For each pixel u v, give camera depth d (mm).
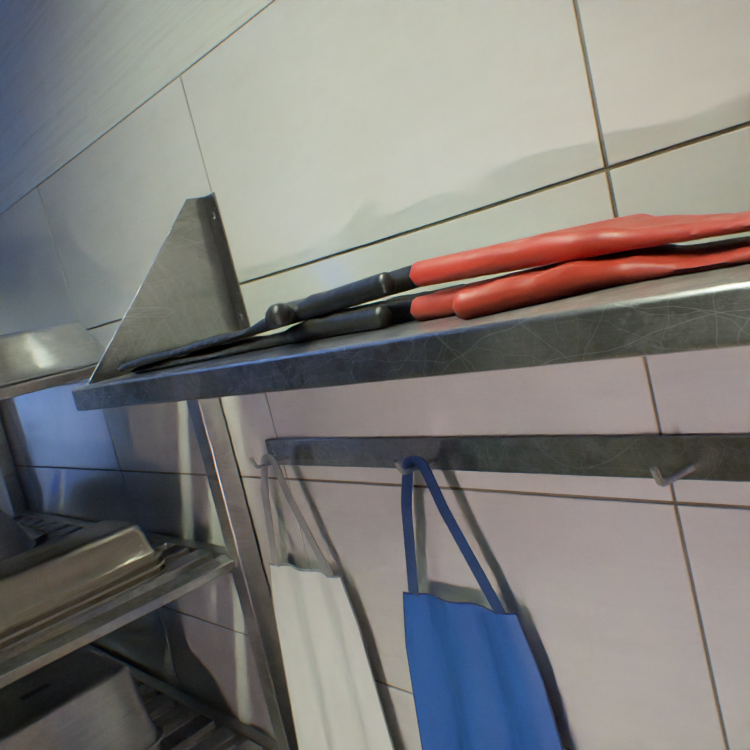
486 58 697
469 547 819
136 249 1280
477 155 730
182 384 732
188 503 1381
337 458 1006
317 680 1133
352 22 804
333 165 879
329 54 840
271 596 1241
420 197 794
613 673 768
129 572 1193
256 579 1218
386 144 811
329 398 997
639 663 742
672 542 683
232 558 1217
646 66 596
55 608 1125
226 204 1055
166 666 1651
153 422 1402
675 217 489
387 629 1030
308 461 1058
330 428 1012
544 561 796
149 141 1160
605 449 700
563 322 402
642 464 677
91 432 1634
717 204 583
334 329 685
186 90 1055
